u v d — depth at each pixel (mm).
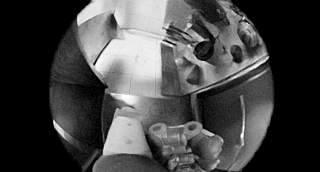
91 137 104
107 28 219
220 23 114
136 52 427
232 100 206
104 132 154
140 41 485
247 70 83
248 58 62
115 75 318
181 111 325
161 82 412
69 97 83
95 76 116
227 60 160
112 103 207
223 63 181
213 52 148
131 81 351
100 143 116
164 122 271
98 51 262
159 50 536
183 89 432
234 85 209
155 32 605
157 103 286
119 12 231
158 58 494
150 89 385
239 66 112
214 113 302
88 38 109
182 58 372
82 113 116
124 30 460
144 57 441
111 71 312
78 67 61
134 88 347
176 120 297
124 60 368
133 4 191
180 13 337
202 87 293
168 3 225
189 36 333
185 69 425
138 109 245
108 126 171
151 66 440
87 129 107
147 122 243
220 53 186
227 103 234
